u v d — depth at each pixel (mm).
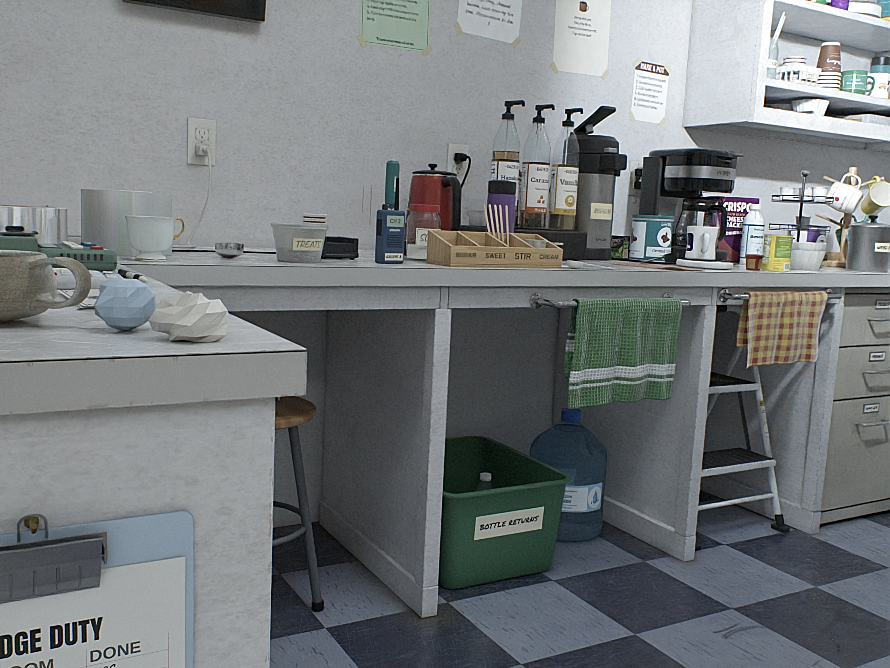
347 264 1762
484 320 2674
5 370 583
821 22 2955
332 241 1984
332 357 2375
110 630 655
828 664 1811
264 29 2212
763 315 2261
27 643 627
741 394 2678
